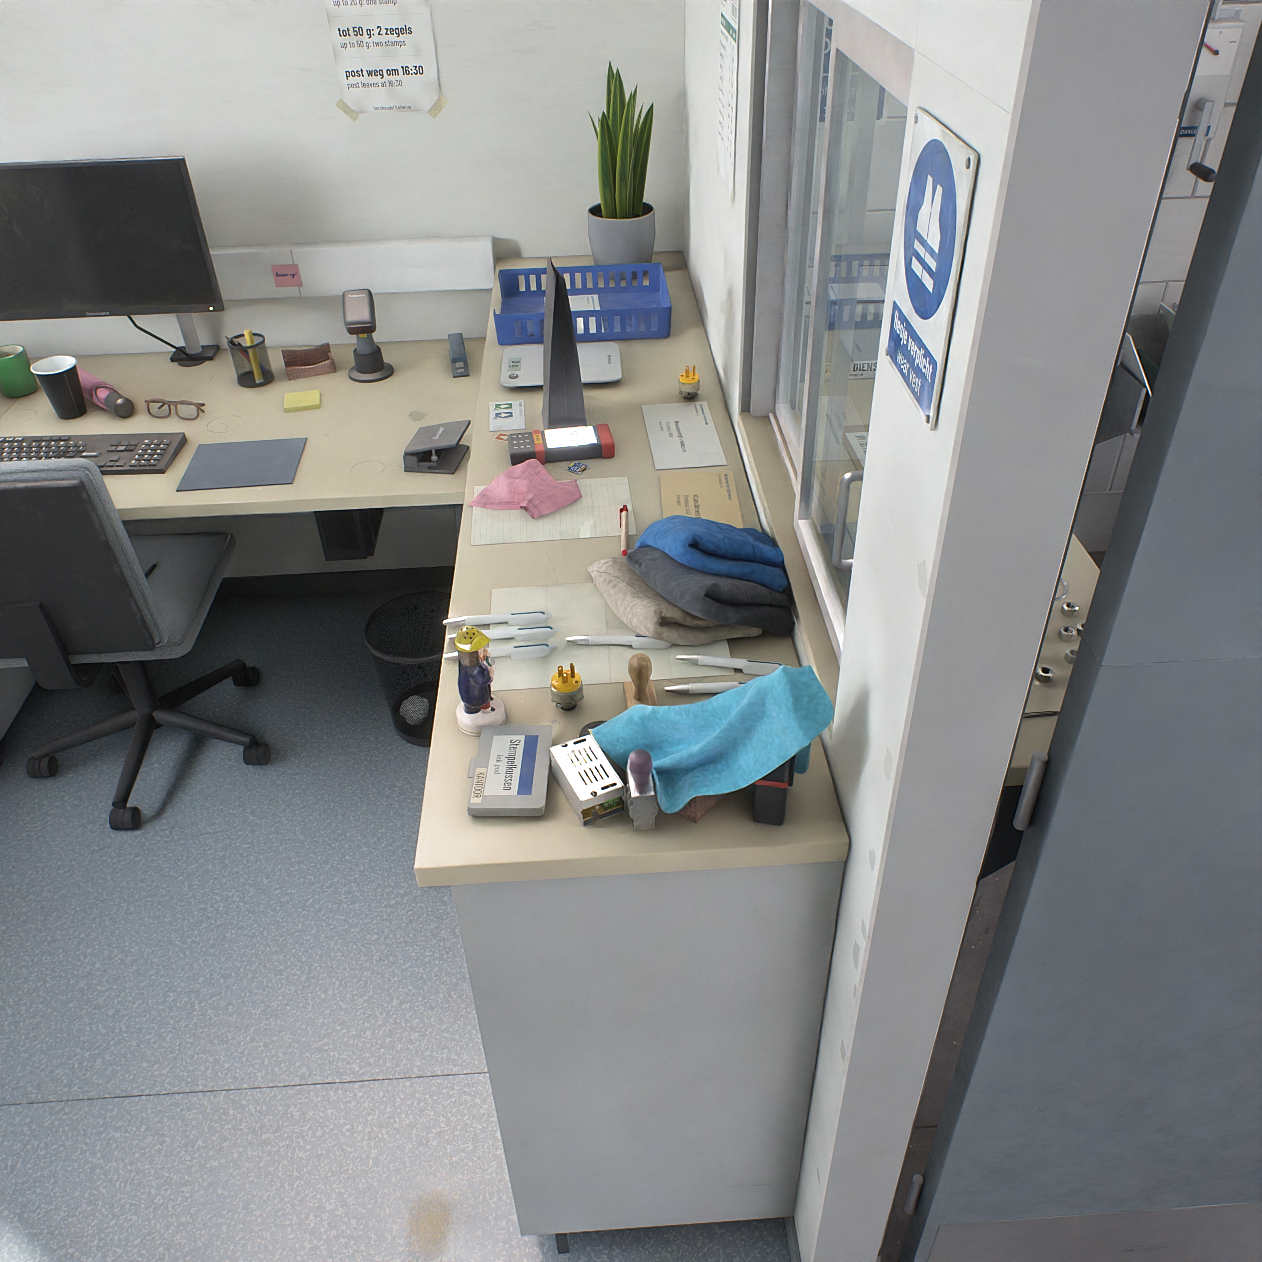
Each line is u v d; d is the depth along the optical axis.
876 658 0.941
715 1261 1.623
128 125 2.284
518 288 2.267
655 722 1.103
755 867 1.101
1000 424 0.703
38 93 2.237
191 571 2.319
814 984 1.234
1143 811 0.938
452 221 2.444
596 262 2.360
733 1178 1.511
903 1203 1.683
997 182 0.612
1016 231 0.626
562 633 1.351
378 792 2.419
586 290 2.277
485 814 1.101
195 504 2.004
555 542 1.521
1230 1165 1.364
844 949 1.141
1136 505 0.762
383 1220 1.682
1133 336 2.708
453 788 1.142
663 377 1.953
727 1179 1.512
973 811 0.934
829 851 1.077
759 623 1.305
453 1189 1.717
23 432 2.258
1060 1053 1.175
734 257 1.684
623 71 2.276
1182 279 2.631
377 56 2.229
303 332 2.582
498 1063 1.297
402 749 2.528
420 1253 1.642
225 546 2.417
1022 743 1.116
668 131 2.354
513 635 1.338
